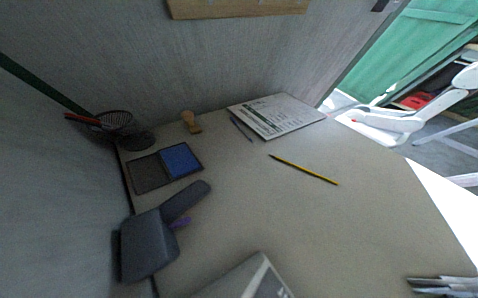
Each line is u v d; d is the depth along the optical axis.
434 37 1.307
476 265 0.209
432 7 1.250
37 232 0.122
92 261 0.146
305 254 0.211
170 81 0.320
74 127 0.256
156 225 0.182
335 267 0.203
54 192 0.155
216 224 0.234
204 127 0.386
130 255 0.157
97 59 0.233
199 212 0.245
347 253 0.214
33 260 0.109
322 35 0.406
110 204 0.218
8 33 0.175
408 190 0.284
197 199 0.232
